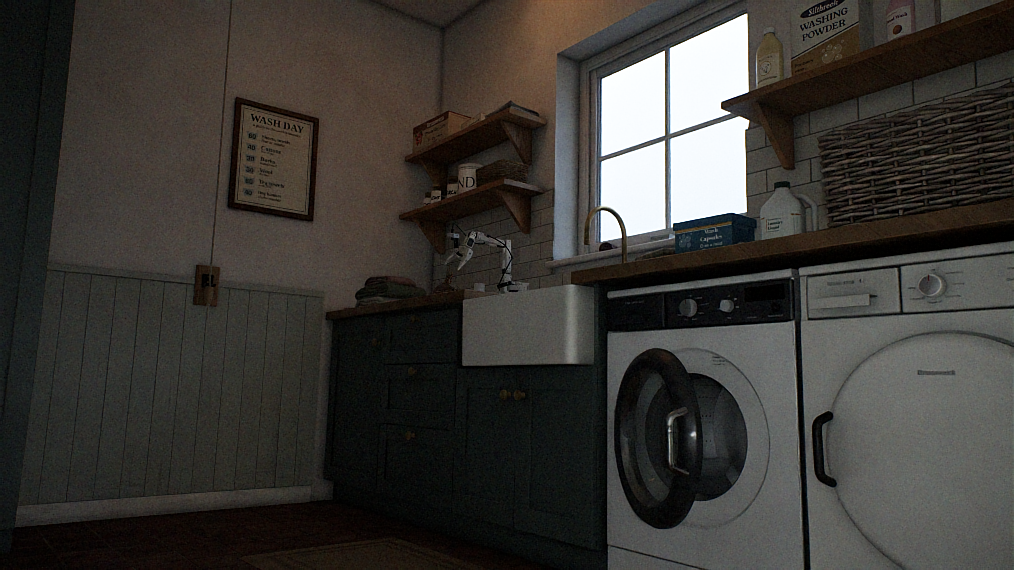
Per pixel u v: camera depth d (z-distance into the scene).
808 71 2.086
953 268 1.435
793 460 1.655
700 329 1.893
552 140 3.344
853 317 1.601
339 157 3.757
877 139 1.589
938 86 2.030
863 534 1.489
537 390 2.341
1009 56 1.904
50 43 2.527
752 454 1.748
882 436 1.461
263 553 2.397
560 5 3.403
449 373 2.739
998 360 1.327
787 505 1.656
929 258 1.473
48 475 2.863
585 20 3.250
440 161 3.970
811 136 2.310
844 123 2.229
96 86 3.103
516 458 2.376
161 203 3.211
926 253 1.478
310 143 3.658
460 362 2.723
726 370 1.828
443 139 3.679
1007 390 1.309
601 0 3.181
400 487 2.932
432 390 2.835
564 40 3.352
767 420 1.716
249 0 3.549
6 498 2.330
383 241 3.866
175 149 3.270
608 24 3.128
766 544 1.687
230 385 3.307
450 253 3.907
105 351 3.019
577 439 2.162
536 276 3.312
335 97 3.777
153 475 3.083
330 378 3.561
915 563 1.400
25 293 2.411
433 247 4.056
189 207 3.281
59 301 2.939
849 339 1.583
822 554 1.583
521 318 2.374
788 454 1.666
